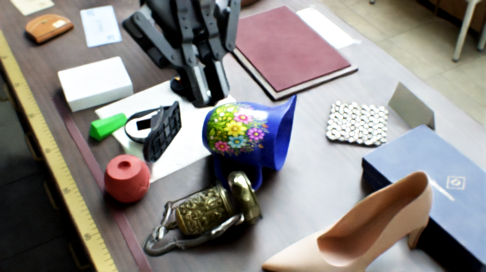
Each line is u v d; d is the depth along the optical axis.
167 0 0.541
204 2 0.557
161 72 1.062
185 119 0.966
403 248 0.770
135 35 0.533
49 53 1.113
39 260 1.864
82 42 1.137
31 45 1.133
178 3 0.538
